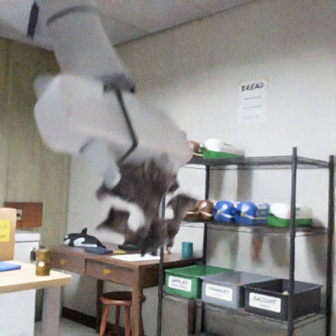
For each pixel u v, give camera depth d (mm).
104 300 2962
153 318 3319
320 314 2444
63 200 4152
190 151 551
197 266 2904
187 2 2930
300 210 2328
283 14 2724
